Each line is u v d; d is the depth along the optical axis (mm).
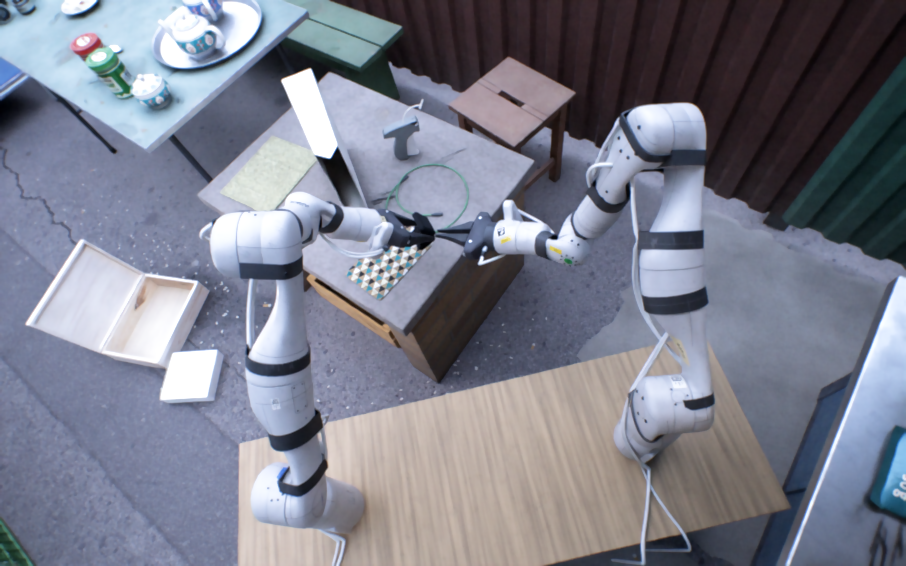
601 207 853
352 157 1529
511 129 1674
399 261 1321
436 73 2334
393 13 2218
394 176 1470
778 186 1696
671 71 1625
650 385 780
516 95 1748
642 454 962
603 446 1049
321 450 823
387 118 1591
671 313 737
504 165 1435
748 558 1389
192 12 1637
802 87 1419
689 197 727
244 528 1065
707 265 1829
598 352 1726
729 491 979
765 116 1532
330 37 2100
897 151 1397
